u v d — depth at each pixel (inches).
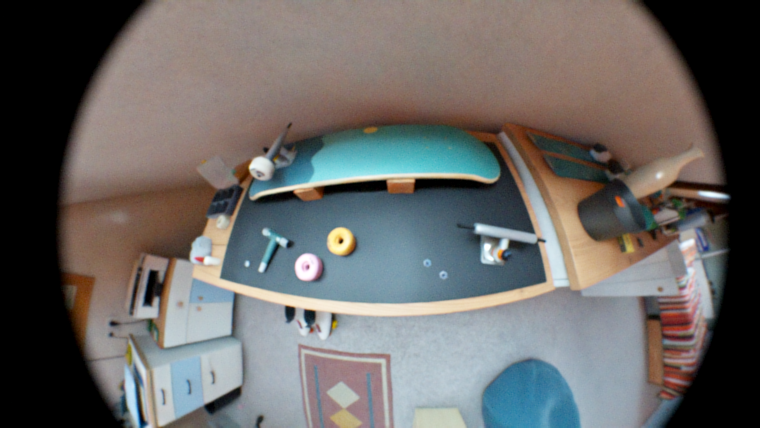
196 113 6.00
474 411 20.70
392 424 20.95
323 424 20.46
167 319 11.79
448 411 20.70
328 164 11.51
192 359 12.60
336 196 13.09
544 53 4.09
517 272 9.45
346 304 9.71
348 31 4.75
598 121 7.69
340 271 10.50
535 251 9.88
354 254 10.95
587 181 10.86
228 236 12.65
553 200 10.11
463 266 10.08
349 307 9.62
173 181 16.86
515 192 12.21
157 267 12.97
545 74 5.77
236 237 12.31
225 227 12.77
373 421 21.45
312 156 12.18
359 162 11.27
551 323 26.95
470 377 25.11
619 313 20.74
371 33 5.10
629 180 6.44
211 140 11.28
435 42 5.76
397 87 11.29
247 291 10.14
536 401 12.34
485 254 10.07
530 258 9.72
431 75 9.33
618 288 15.41
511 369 22.04
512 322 29.33
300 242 11.58
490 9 2.76
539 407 11.08
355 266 10.60
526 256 9.83
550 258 10.72
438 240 10.96
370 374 27.24
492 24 3.59
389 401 23.98
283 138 10.99
